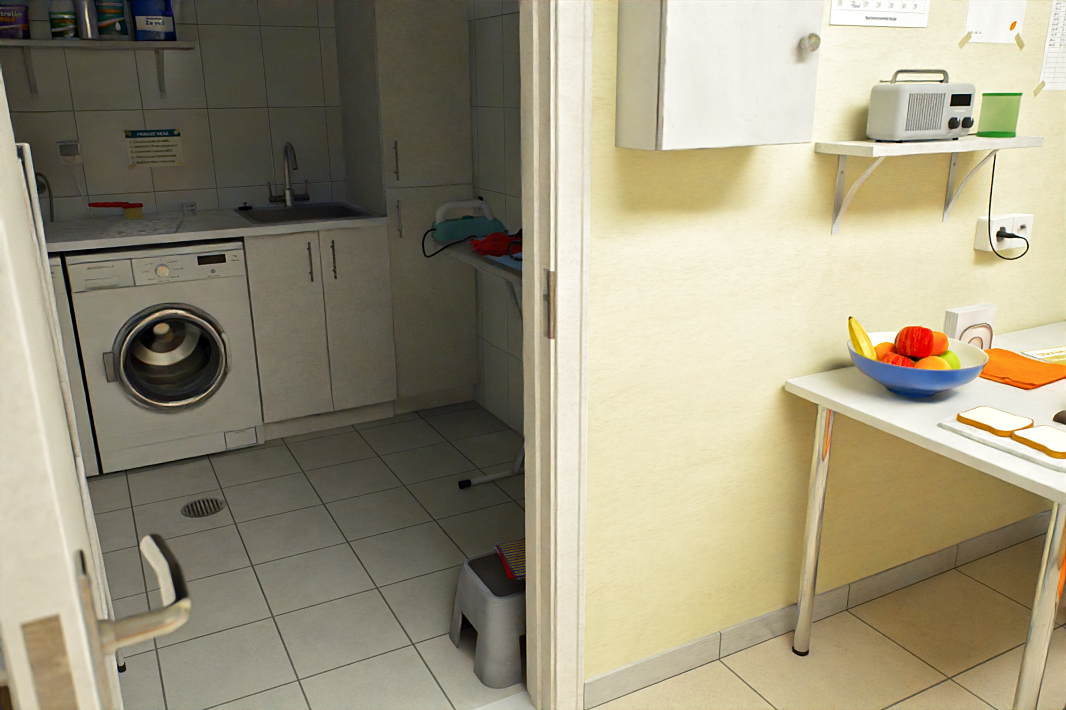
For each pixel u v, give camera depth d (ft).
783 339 6.478
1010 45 6.778
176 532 9.209
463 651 7.219
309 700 6.657
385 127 11.069
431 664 7.059
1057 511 4.937
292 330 11.149
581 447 5.785
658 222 5.646
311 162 12.552
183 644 7.345
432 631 7.488
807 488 7.073
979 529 8.456
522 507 9.688
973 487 8.208
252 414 11.157
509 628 6.717
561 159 5.147
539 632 6.317
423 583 8.216
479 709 6.543
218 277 10.481
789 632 7.428
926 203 6.816
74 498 2.932
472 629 7.511
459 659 7.118
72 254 9.803
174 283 10.278
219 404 10.921
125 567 8.541
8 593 1.569
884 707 6.524
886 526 7.724
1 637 1.702
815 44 5.100
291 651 7.240
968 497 8.214
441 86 11.269
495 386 12.234
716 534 6.711
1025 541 8.866
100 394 10.225
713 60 4.918
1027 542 8.846
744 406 6.476
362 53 11.272
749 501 6.786
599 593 6.296
